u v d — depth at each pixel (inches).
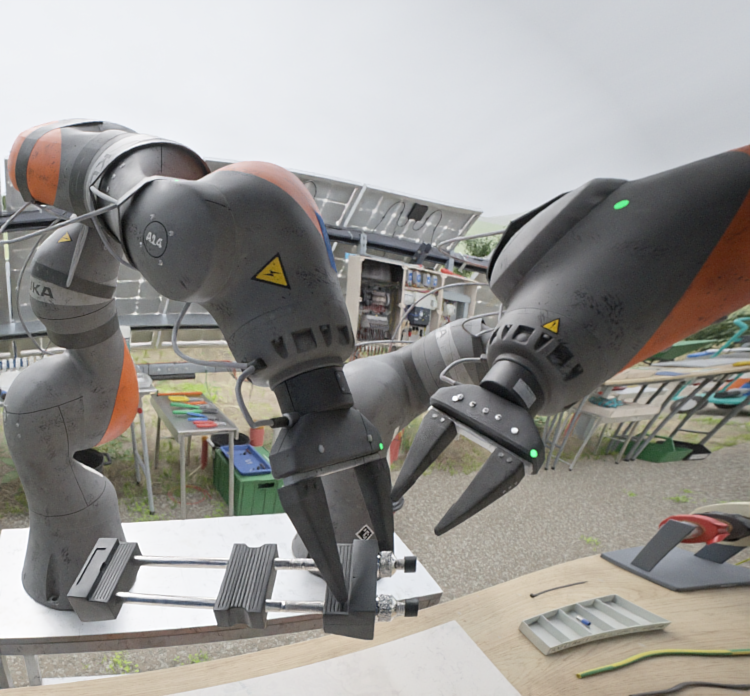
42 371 31.66
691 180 11.81
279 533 47.36
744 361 127.33
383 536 15.53
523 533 100.58
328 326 13.37
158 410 107.21
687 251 11.53
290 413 14.10
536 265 13.39
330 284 13.52
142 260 14.68
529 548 94.89
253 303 13.63
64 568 36.89
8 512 106.83
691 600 32.72
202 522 48.94
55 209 91.25
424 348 31.23
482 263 114.88
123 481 119.75
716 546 36.49
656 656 27.52
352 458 14.98
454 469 131.11
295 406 14.38
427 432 15.56
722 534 32.56
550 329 12.46
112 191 16.56
